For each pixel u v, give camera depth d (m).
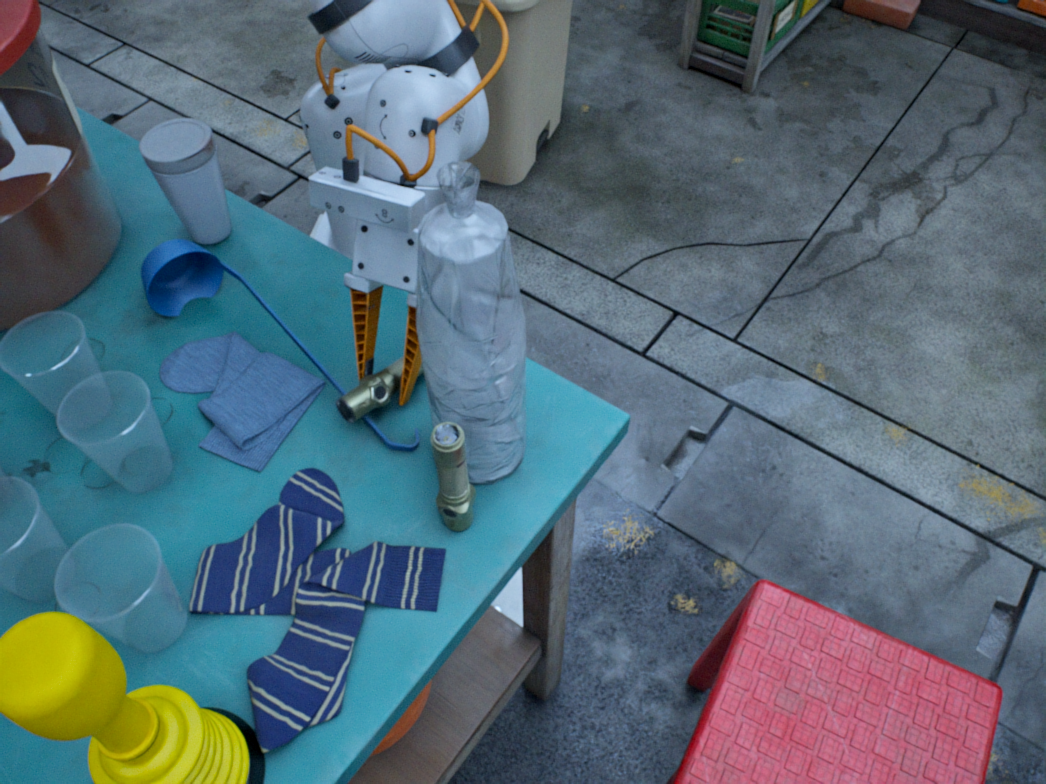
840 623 0.984
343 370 0.834
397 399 0.811
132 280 0.916
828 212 2.056
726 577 1.484
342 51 0.660
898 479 1.596
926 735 0.905
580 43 2.535
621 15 2.630
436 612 0.680
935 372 1.750
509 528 0.725
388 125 0.658
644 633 1.426
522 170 2.119
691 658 1.398
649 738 1.322
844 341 1.806
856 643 0.970
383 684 0.646
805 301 1.878
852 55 2.477
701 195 2.101
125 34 2.633
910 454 1.629
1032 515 1.542
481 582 0.695
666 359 1.785
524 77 1.888
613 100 2.352
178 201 0.884
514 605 1.448
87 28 2.664
